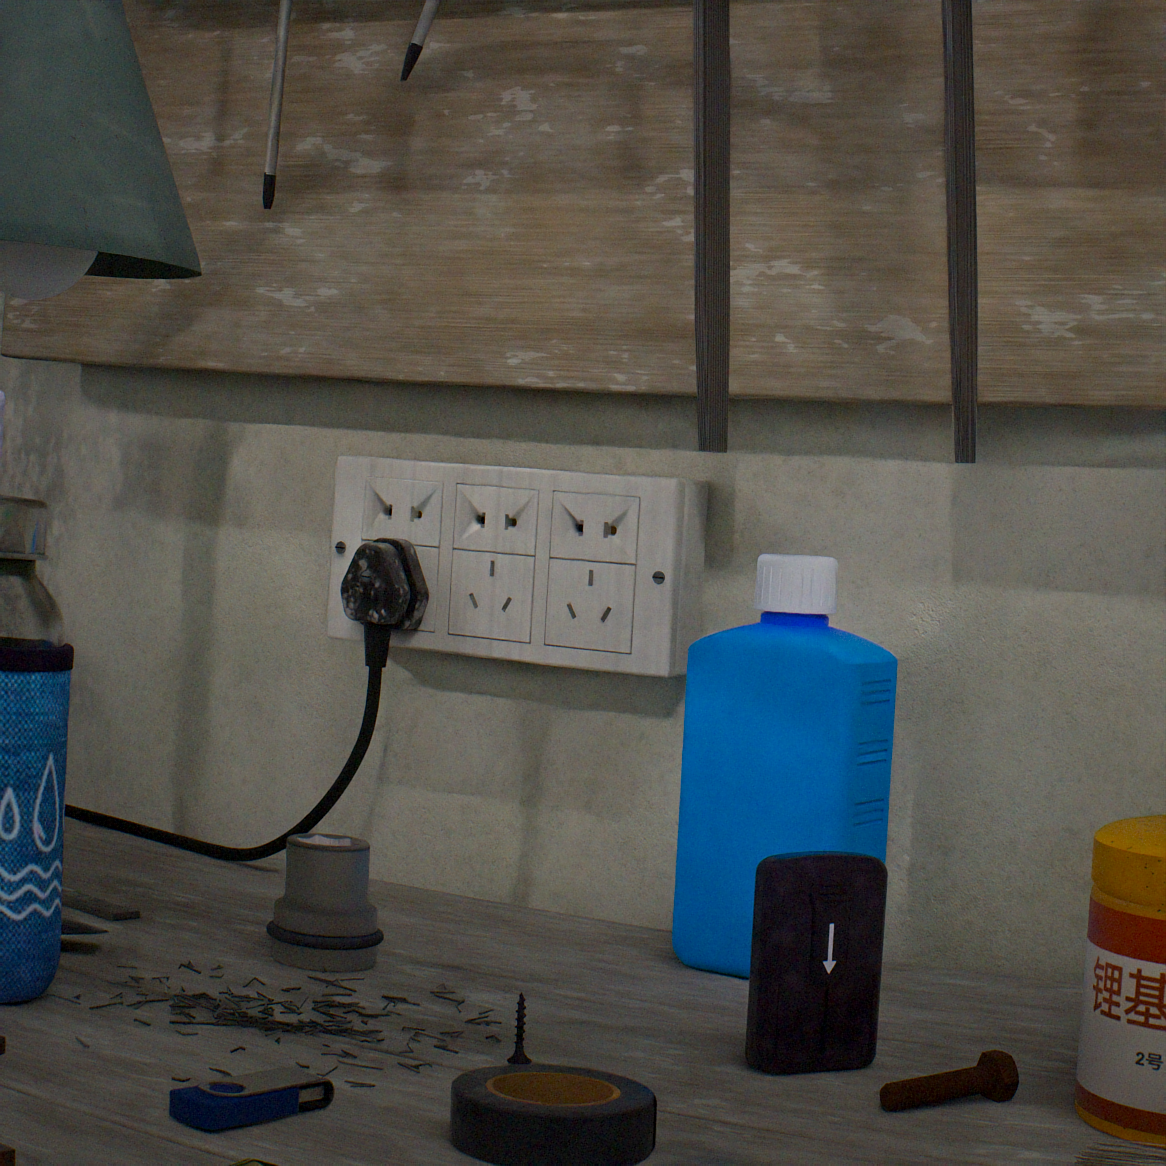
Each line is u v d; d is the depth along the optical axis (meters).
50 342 1.162
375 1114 0.636
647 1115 0.614
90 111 0.841
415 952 0.885
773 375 0.982
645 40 1.039
